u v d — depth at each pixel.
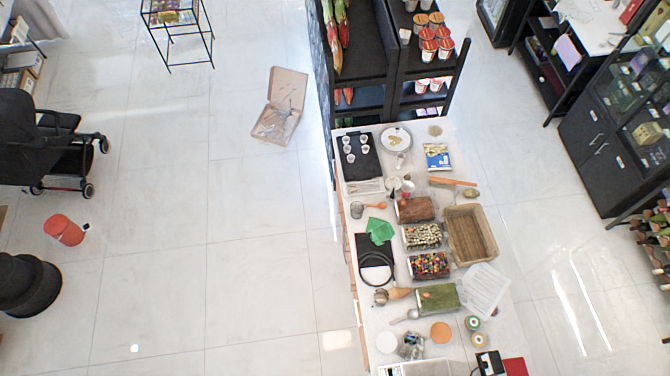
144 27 4.599
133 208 3.474
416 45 2.562
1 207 3.486
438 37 2.461
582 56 3.187
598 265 3.178
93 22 4.652
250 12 4.703
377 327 2.124
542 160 3.660
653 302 3.034
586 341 2.906
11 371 2.856
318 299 3.076
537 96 4.028
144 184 3.590
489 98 4.024
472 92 4.065
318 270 3.187
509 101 4.001
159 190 3.558
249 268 3.202
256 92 4.101
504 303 2.176
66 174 3.421
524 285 3.108
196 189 3.558
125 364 2.869
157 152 3.756
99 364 2.872
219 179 3.605
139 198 3.521
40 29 4.362
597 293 3.071
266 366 2.852
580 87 3.447
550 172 3.597
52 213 3.461
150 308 3.059
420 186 2.534
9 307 2.856
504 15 3.963
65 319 3.027
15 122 2.780
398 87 2.515
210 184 3.581
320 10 2.738
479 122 3.879
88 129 3.897
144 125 3.912
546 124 3.791
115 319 3.022
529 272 3.157
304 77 3.791
